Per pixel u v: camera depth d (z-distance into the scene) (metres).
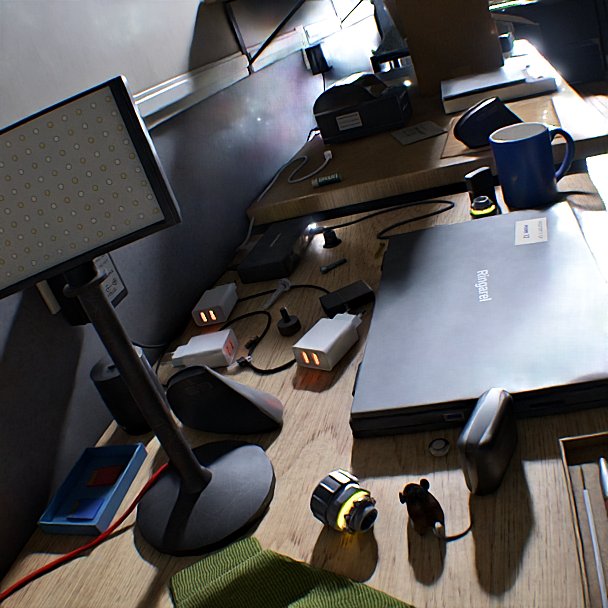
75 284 0.348
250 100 1.070
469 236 0.636
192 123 0.856
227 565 0.369
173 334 0.724
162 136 0.774
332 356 0.542
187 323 0.742
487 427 0.346
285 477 0.436
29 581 0.407
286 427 0.492
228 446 0.469
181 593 0.357
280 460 0.456
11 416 0.474
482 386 0.411
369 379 0.466
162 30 0.808
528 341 0.437
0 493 0.445
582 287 0.474
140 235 0.346
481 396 0.375
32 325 0.516
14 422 0.476
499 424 0.349
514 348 0.436
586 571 0.278
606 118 3.281
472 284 0.543
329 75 1.618
